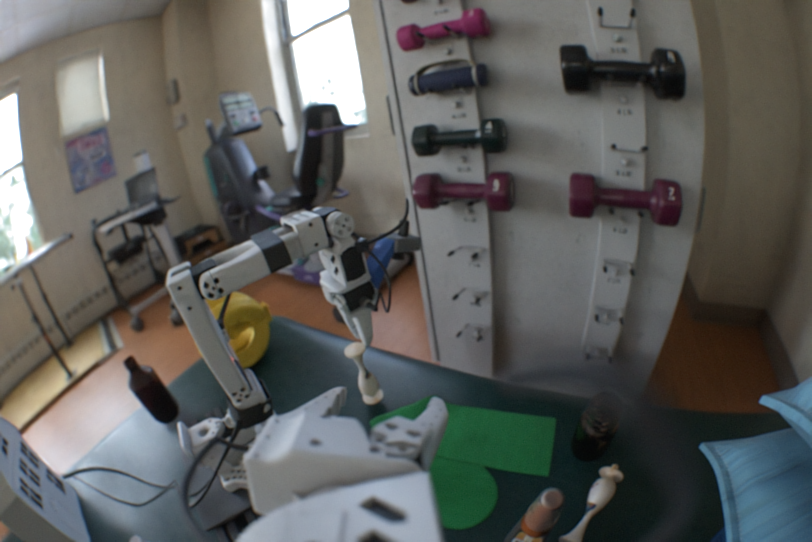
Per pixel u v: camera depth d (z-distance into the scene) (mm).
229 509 242
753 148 605
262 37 1885
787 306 586
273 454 89
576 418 338
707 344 871
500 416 370
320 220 290
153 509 241
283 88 2149
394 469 88
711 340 878
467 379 449
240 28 1934
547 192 563
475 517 253
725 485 86
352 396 448
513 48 459
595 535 196
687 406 691
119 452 319
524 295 696
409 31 470
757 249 730
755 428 197
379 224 2199
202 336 235
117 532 181
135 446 339
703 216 981
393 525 63
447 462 323
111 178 1941
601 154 475
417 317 1459
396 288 1730
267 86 2103
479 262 688
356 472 87
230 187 1918
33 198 1212
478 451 329
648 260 507
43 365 1231
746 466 79
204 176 2490
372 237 2285
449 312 836
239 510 242
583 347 645
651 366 590
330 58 1918
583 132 474
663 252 482
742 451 91
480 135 506
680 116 360
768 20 288
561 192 548
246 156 1895
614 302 560
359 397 444
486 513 255
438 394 428
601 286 562
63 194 1507
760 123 541
